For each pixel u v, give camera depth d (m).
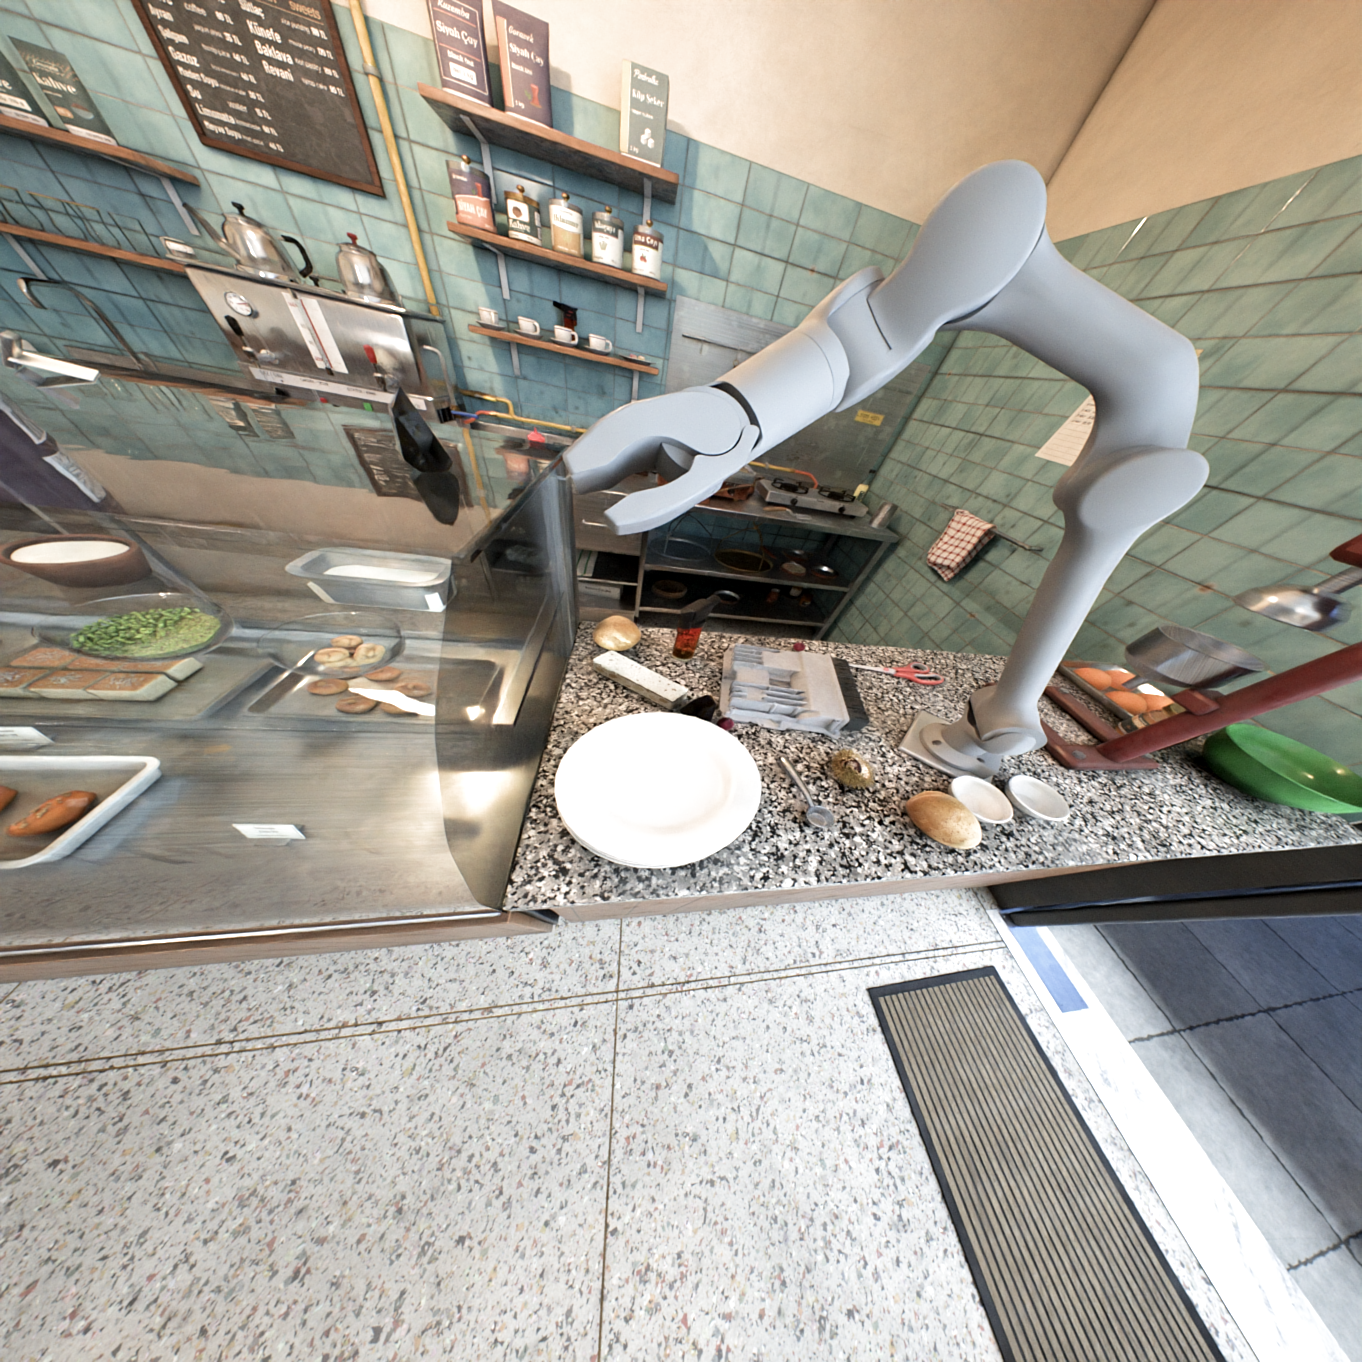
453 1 0.898
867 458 1.983
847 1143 0.809
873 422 1.838
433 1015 0.843
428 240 1.261
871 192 1.257
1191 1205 0.831
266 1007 0.806
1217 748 0.646
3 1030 0.722
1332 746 0.679
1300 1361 0.704
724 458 0.256
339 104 1.045
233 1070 0.735
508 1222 0.665
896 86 1.099
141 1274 0.575
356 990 0.850
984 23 1.032
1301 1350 0.713
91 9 0.922
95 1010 0.761
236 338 1.174
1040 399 1.234
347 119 1.065
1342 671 0.418
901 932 1.163
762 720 0.552
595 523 1.584
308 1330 0.566
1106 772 0.618
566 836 0.378
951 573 1.471
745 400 0.253
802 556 2.310
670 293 1.414
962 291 0.224
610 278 1.276
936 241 0.213
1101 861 0.478
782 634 2.448
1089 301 0.223
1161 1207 0.822
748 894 0.645
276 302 1.118
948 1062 0.940
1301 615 0.437
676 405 0.238
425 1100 0.750
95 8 0.921
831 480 2.066
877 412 1.805
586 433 0.240
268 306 1.123
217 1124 0.686
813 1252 0.698
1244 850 0.540
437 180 1.166
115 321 1.354
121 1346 0.535
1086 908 1.061
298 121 1.061
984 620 1.360
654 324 1.482
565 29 0.991
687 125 1.124
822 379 0.258
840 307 0.246
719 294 1.427
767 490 1.730
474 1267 0.628
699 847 0.345
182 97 1.015
